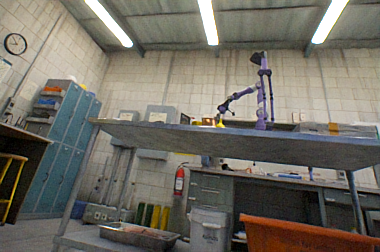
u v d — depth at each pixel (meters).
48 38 3.393
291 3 3.069
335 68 3.773
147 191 3.404
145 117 3.889
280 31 3.722
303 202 2.912
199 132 1.253
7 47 2.754
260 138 1.184
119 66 4.860
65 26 3.720
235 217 2.989
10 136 2.747
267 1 3.119
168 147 1.764
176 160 3.555
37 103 3.096
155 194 3.357
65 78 3.416
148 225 2.954
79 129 3.445
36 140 2.700
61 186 3.103
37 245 1.752
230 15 3.529
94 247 1.084
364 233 1.348
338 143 1.070
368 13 3.106
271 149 1.354
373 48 3.799
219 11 3.374
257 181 2.590
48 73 3.405
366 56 3.764
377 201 2.260
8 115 2.759
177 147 1.711
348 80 3.618
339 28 3.461
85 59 4.219
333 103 3.482
